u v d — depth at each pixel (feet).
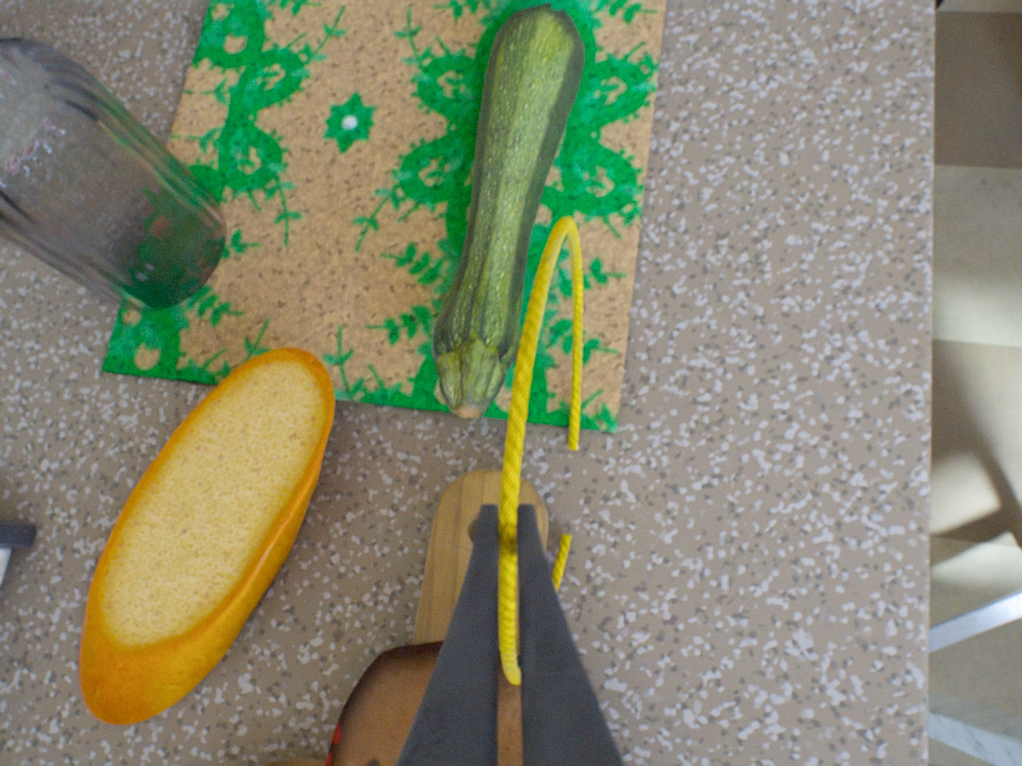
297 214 1.110
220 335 1.074
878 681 0.851
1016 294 3.881
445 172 1.094
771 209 1.021
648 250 1.030
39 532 1.045
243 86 1.188
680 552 0.918
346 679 0.934
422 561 0.959
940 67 4.280
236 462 0.959
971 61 4.263
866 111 1.040
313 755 0.915
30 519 1.052
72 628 1.001
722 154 1.053
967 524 3.622
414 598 0.948
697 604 0.900
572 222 0.707
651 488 0.944
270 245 1.103
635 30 1.114
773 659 0.872
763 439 0.940
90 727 0.962
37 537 1.043
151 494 0.964
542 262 0.588
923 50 1.052
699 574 0.908
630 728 0.874
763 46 1.089
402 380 1.017
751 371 0.965
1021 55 4.230
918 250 0.977
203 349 1.072
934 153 4.148
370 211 1.094
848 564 0.888
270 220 1.114
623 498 0.945
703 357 0.979
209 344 1.073
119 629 0.923
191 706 0.951
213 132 1.172
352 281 1.068
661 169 1.060
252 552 0.926
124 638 0.919
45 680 0.987
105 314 1.124
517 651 0.858
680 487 0.939
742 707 0.863
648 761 0.862
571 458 0.968
